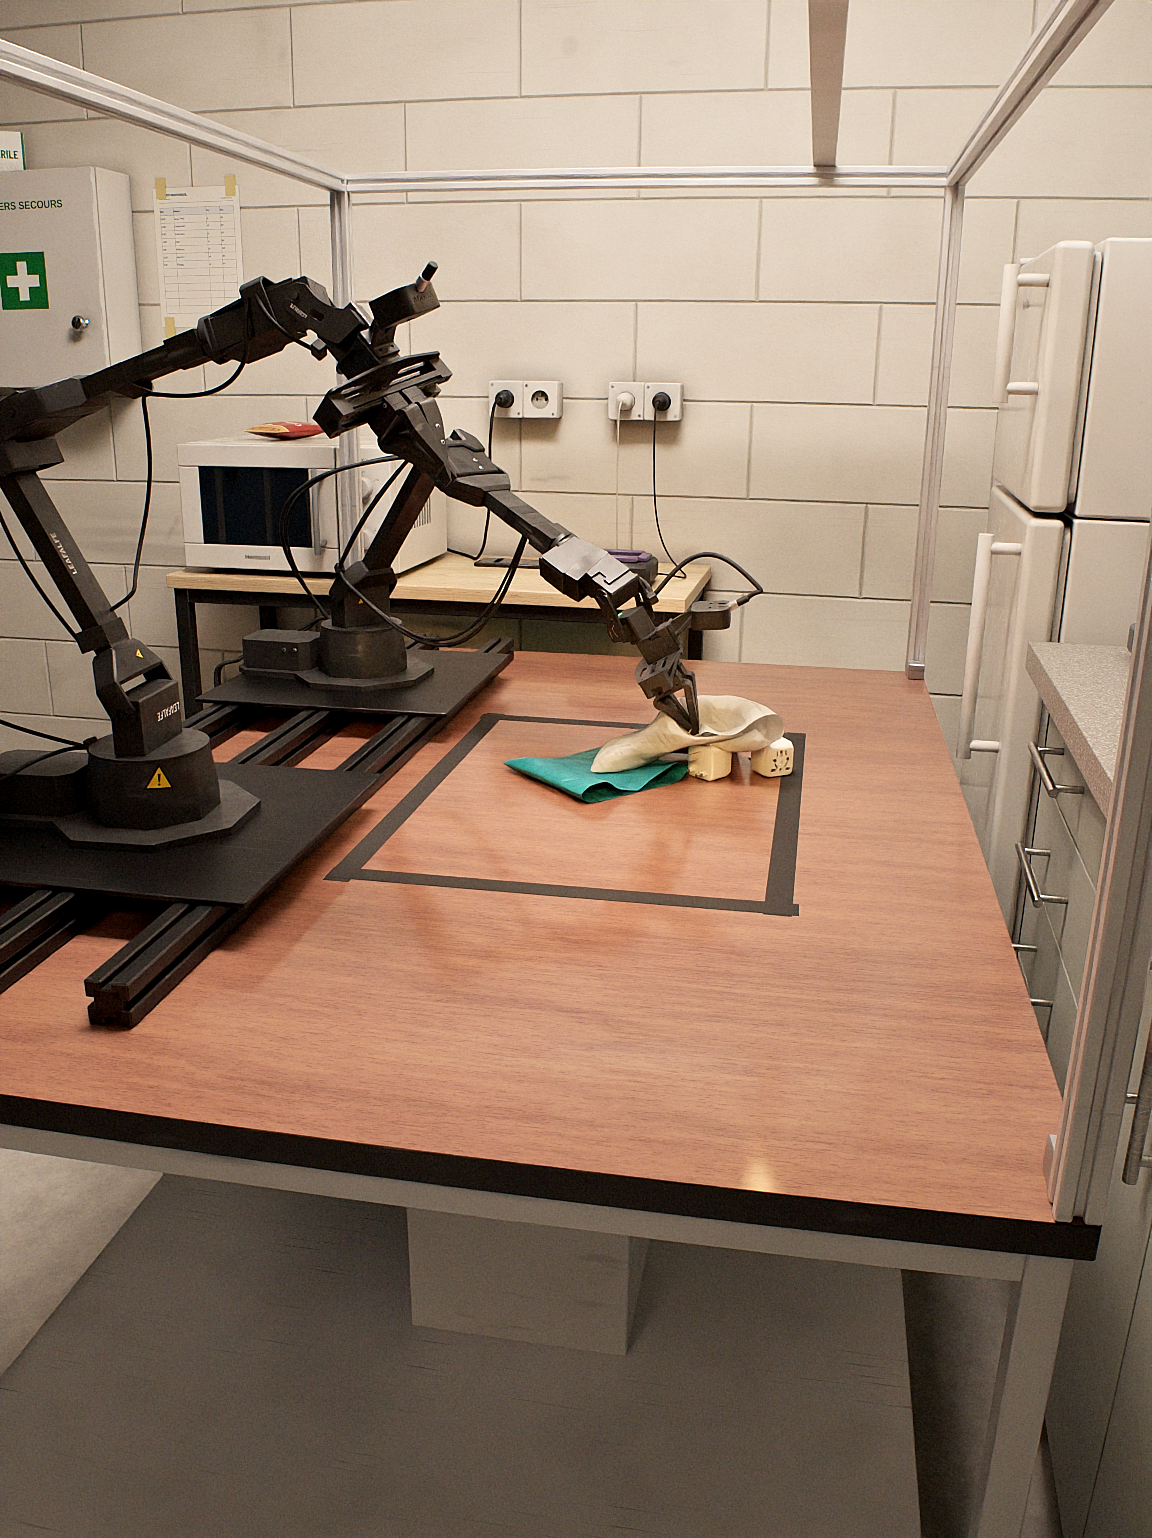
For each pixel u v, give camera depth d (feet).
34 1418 4.122
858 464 8.407
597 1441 4.094
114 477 9.605
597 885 4.196
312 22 8.275
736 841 4.596
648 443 8.663
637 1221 2.762
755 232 8.100
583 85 8.045
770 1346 4.513
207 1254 4.946
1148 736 2.209
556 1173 2.722
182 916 3.652
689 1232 2.746
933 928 3.897
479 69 8.148
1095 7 3.113
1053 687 4.924
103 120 8.781
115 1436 4.064
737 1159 2.749
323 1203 5.271
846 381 8.262
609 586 5.032
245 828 4.243
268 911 3.965
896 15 7.537
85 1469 3.931
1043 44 3.524
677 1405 4.245
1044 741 5.989
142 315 9.158
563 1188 2.731
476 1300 4.502
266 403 9.161
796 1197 2.631
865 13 7.570
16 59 3.989
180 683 10.021
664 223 8.203
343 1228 5.119
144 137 8.752
